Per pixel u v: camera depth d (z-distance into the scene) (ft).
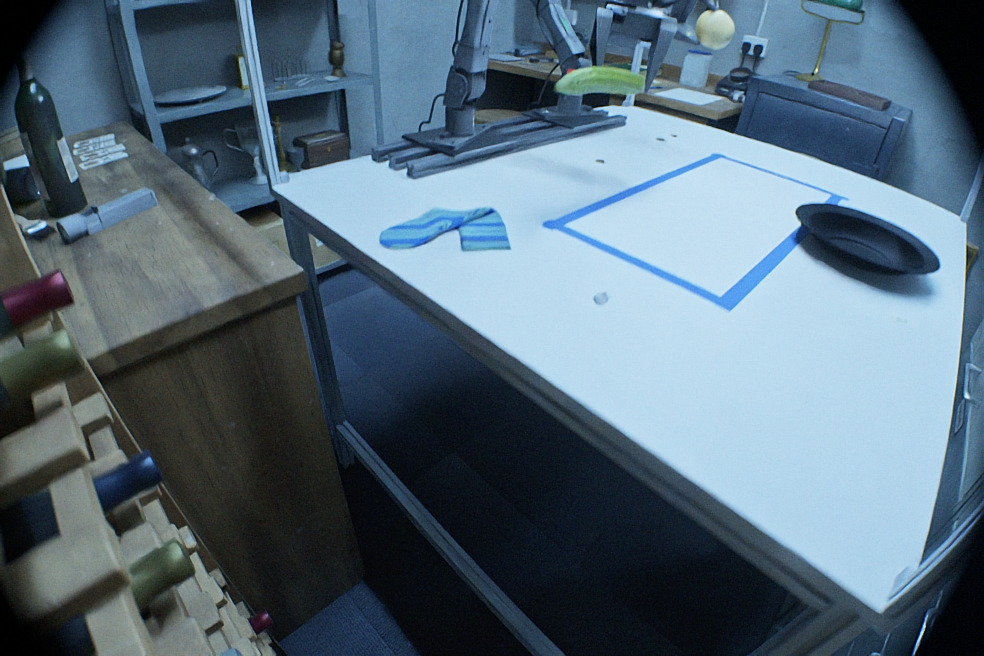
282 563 2.988
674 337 1.826
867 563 1.090
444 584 3.871
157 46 5.146
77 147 3.641
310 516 2.969
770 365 1.712
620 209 2.803
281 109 6.661
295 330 2.221
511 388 5.740
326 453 2.796
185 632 0.980
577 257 2.307
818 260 2.424
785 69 6.436
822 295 2.135
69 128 4.876
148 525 1.180
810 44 6.033
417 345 6.321
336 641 3.464
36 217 2.515
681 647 3.489
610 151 3.742
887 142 4.604
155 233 2.334
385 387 5.674
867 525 1.180
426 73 8.092
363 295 7.220
